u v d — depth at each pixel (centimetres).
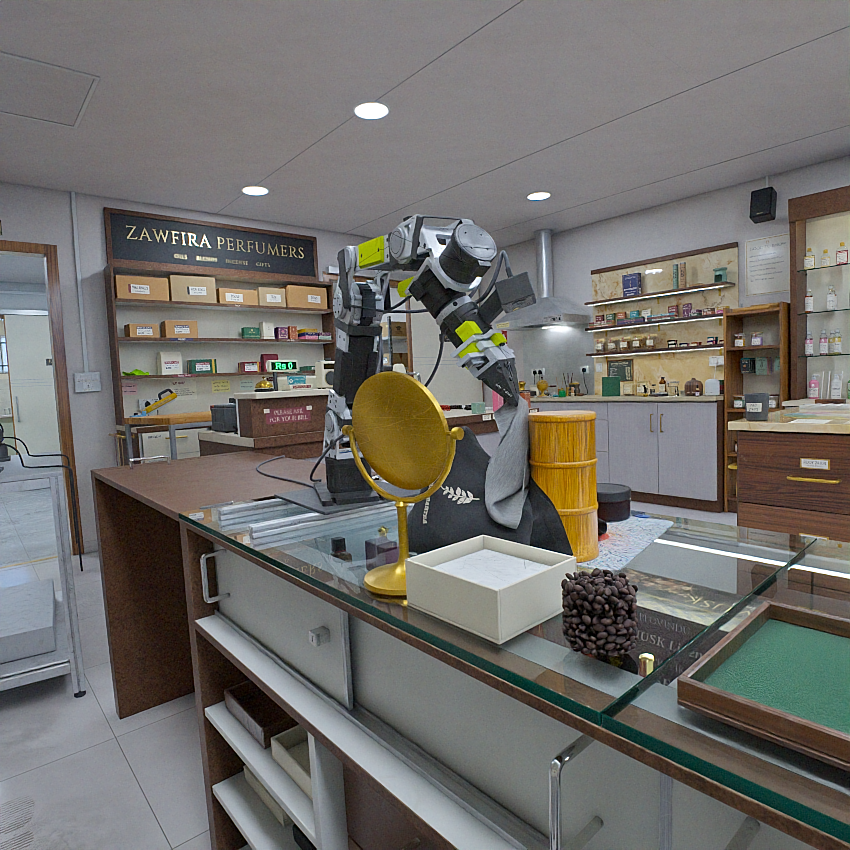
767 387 424.1
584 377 547.9
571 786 51.1
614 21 221.3
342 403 103.4
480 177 394.3
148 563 192.2
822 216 387.8
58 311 375.7
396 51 236.7
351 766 67.7
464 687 61.3
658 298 483.0
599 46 238.7
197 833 136.5
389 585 64.2
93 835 136.3
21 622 210.8
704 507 429.6
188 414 317.5
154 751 169.5
